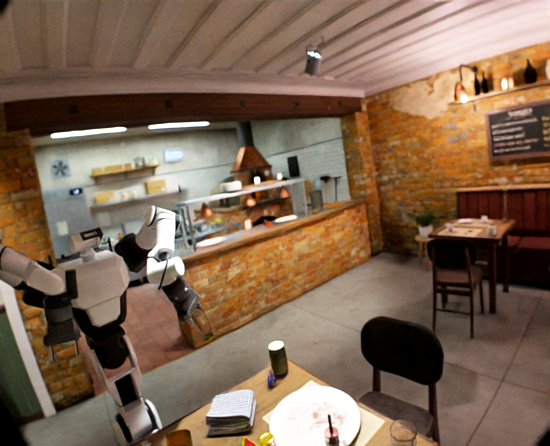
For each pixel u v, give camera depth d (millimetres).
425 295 3347
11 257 828
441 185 4148
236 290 3401
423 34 2856
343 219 4550
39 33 1598
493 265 2612
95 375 2792
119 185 6125
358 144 4784
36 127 2210
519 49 3028
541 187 3030
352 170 4994
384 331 1435
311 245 4131
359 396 2062
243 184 5990
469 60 3482
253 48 2613
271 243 3706
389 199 4875
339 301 3616
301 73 3564
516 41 3006
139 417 1250
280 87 3735
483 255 3308
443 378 2044
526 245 2926
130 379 1286
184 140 7009
